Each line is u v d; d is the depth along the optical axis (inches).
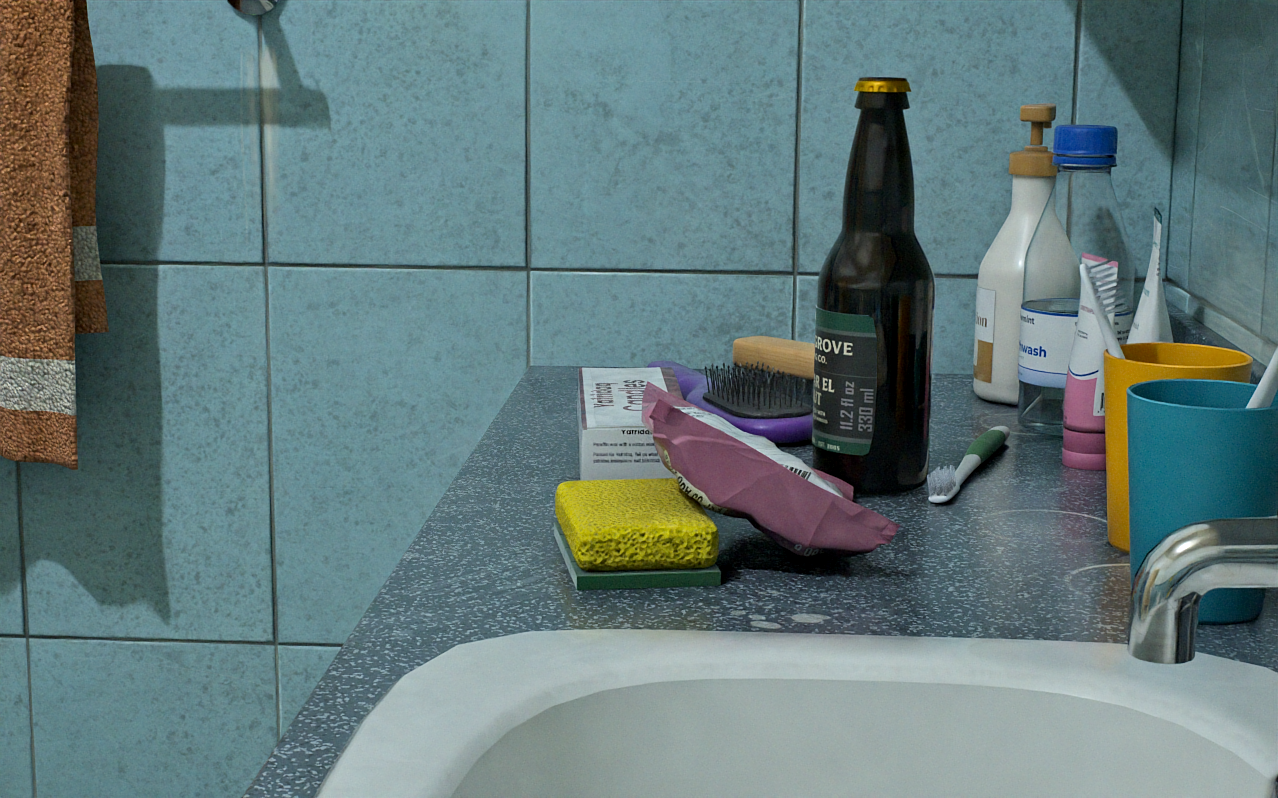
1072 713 29.27
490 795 26.86
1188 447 32.87
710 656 30.17
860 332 41.72
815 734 29.91
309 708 29.07
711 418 38.22
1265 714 27.74
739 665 29.99
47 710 61.54
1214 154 51.29
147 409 59.51
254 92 57.51
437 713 27.46
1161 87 55.90
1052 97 56.14
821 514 35.86
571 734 28.85
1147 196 56.50
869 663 30.00
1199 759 27.66
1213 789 27.35
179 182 58.14
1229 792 27.03
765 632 31.26
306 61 57.24
